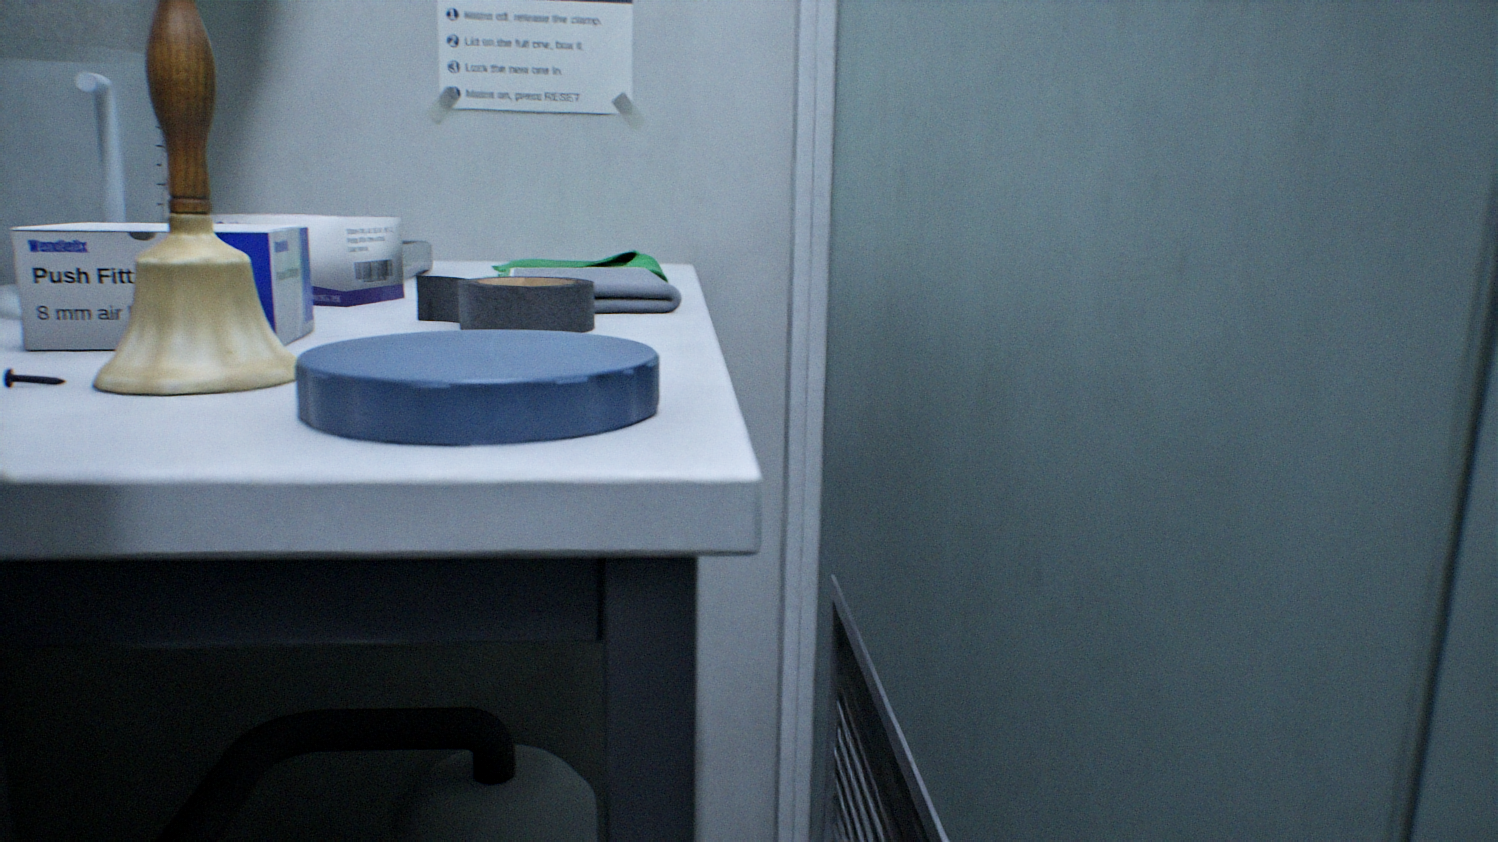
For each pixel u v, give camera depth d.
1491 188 0.223
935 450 0.690
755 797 1.411
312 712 0.925
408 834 0.906
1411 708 0.247
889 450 0.834
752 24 1.207
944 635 0.666
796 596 1.228
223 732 1.334
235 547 0.325
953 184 0.648
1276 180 0.303
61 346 0.536
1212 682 0.338
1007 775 0.542
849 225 1.021
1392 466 0.254
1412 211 0.247
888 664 0.835
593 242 1.244
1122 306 0.406
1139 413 0.391
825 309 1.150
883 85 0.860
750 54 1.213
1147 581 0.384
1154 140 0.379
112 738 1.324
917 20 0.743
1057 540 0.474
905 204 0.779
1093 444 0.434
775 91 1.224
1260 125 0.311
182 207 0.447
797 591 1.227
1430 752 0.240
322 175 1.204
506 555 0.333
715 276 1.263
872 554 0.902
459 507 0.328
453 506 0.328
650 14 1.196
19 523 0.318
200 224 0.451
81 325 0.535
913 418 0.753
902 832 0.803
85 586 0.334
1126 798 0.401
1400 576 0.251
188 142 0.443
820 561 1.208
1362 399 0.265
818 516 1.198
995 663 0.562
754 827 1.420
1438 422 0.238
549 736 1.370
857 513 0.974
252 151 1.193
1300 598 0.291
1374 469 0.260
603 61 1.200
